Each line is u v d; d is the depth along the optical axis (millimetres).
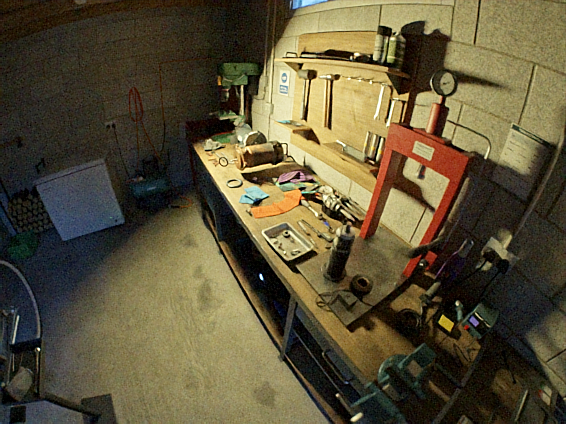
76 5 895
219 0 1848
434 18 542
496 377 436
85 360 991
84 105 1762
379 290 748
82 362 969
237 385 1122
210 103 2629
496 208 586
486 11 368
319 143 1355
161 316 1449
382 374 491
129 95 1981
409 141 654
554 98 304
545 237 422
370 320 659
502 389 390
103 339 1171
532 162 429
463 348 529
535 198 434
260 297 1534
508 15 313
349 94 1038
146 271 1773
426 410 388
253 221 1052
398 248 935
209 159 1567
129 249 1954
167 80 2183
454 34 511
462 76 561
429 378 469
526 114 407
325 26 1011
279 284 1622
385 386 425
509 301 555
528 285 484
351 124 1093
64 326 1132
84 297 1406
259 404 1032
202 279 1794
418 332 602
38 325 822
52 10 782
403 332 608
